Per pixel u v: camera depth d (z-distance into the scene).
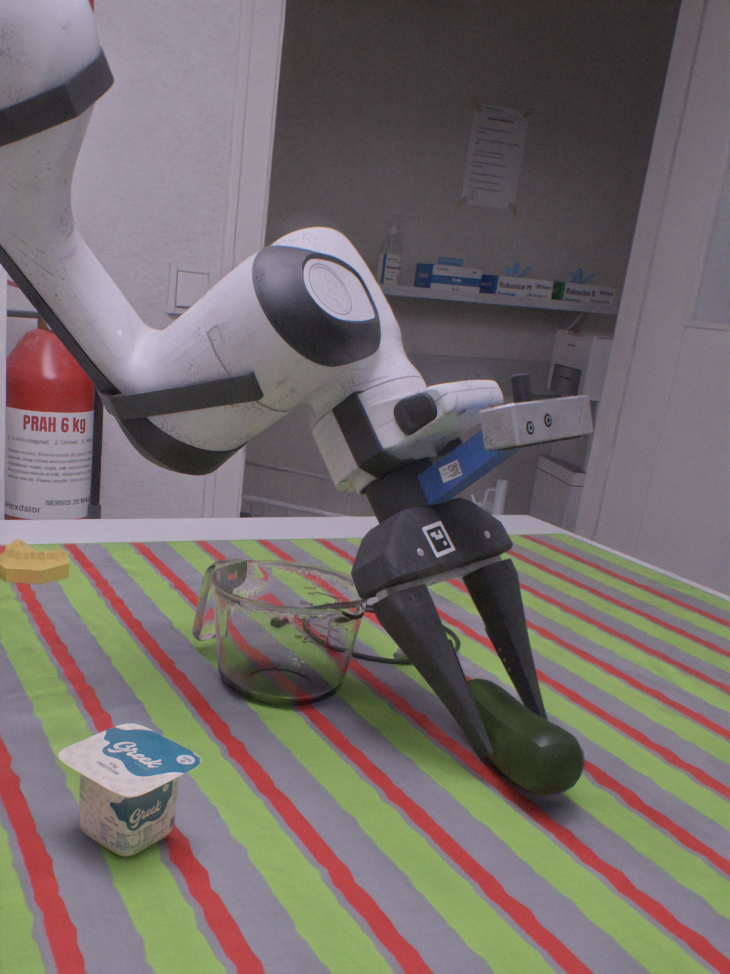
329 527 1.327
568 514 3.296
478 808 0.645
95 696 0.755
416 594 0.666
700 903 0.564
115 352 0.673
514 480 3.721
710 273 1.922
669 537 2.018
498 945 0.512
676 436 1.993
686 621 1.069
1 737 0.679
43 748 0.669
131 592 0.995
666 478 2.021
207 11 1.588
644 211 2.120
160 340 0.678
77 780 0.633
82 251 0.665
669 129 2.033
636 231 2.143
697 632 1.036
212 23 1.597
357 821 0.616
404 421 0.666
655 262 2.033
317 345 0.622
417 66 3.071
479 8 3.080
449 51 3.091
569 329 3.520
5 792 0.611
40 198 0.603
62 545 1.131
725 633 1.041
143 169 1.633
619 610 1.085
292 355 0.622
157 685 0.785
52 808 0.599
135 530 1.225
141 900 0.521
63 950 0.478
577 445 3.395
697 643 1.002
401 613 0.656
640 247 2.134
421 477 0.693
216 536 1.232
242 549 1.183
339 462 0.703
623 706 0.829
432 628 0.666
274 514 3.409
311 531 1.298
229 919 0.512
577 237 3.472
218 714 0.744
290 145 3.013
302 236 0.704
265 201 1.722
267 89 1.651
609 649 0.961
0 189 0.593
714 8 1.873
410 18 3.014
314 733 0.728
